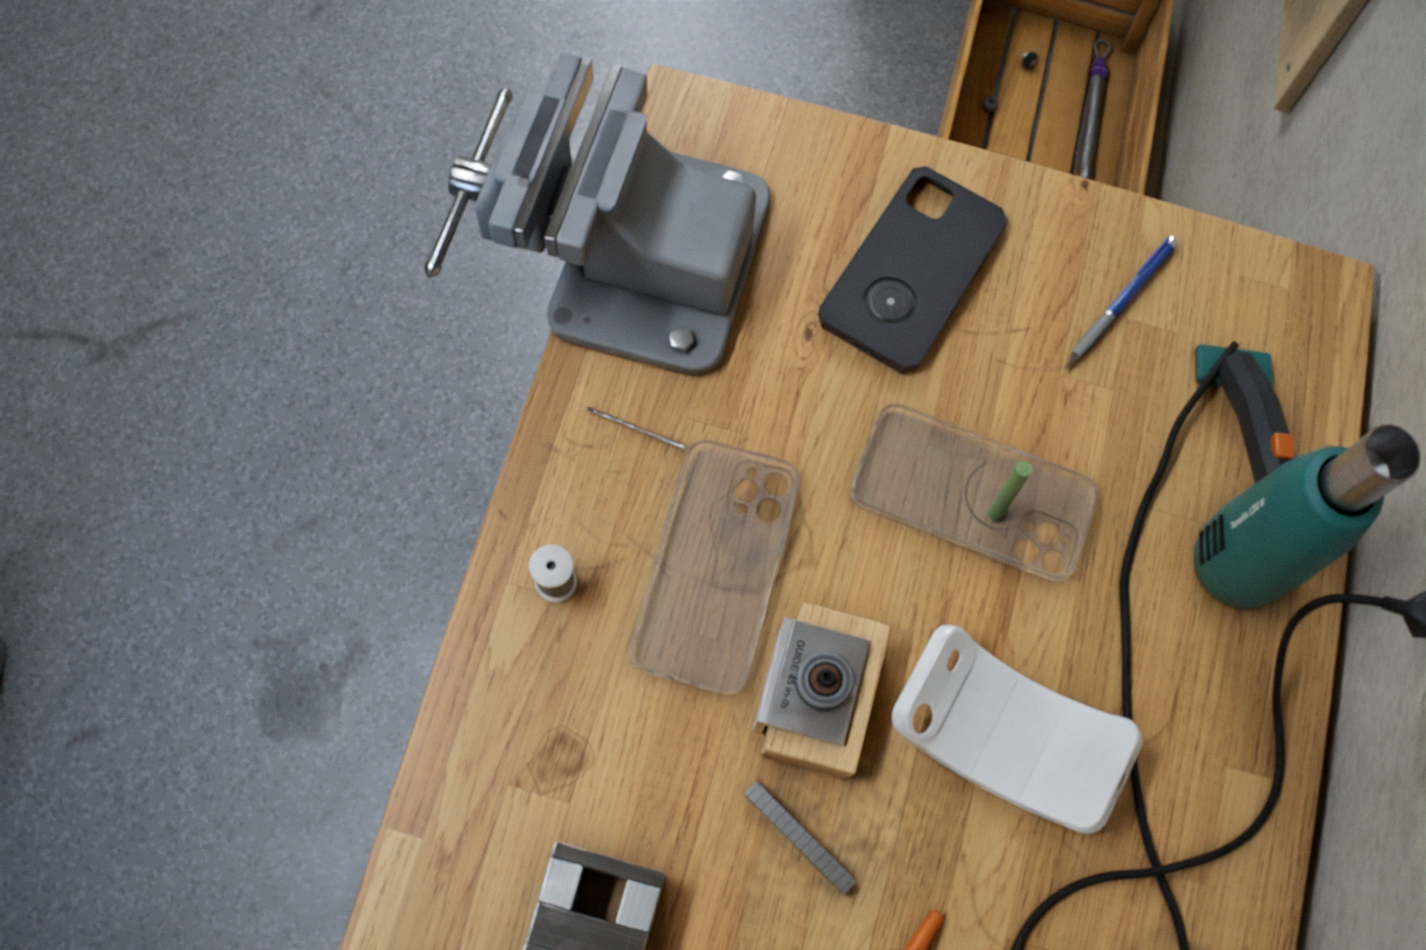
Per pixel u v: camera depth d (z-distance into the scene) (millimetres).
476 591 886
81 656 1728
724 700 872
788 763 858
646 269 914
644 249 893
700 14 2155
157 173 1991
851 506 924
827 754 831
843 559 911
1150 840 851
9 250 1930
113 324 1899
